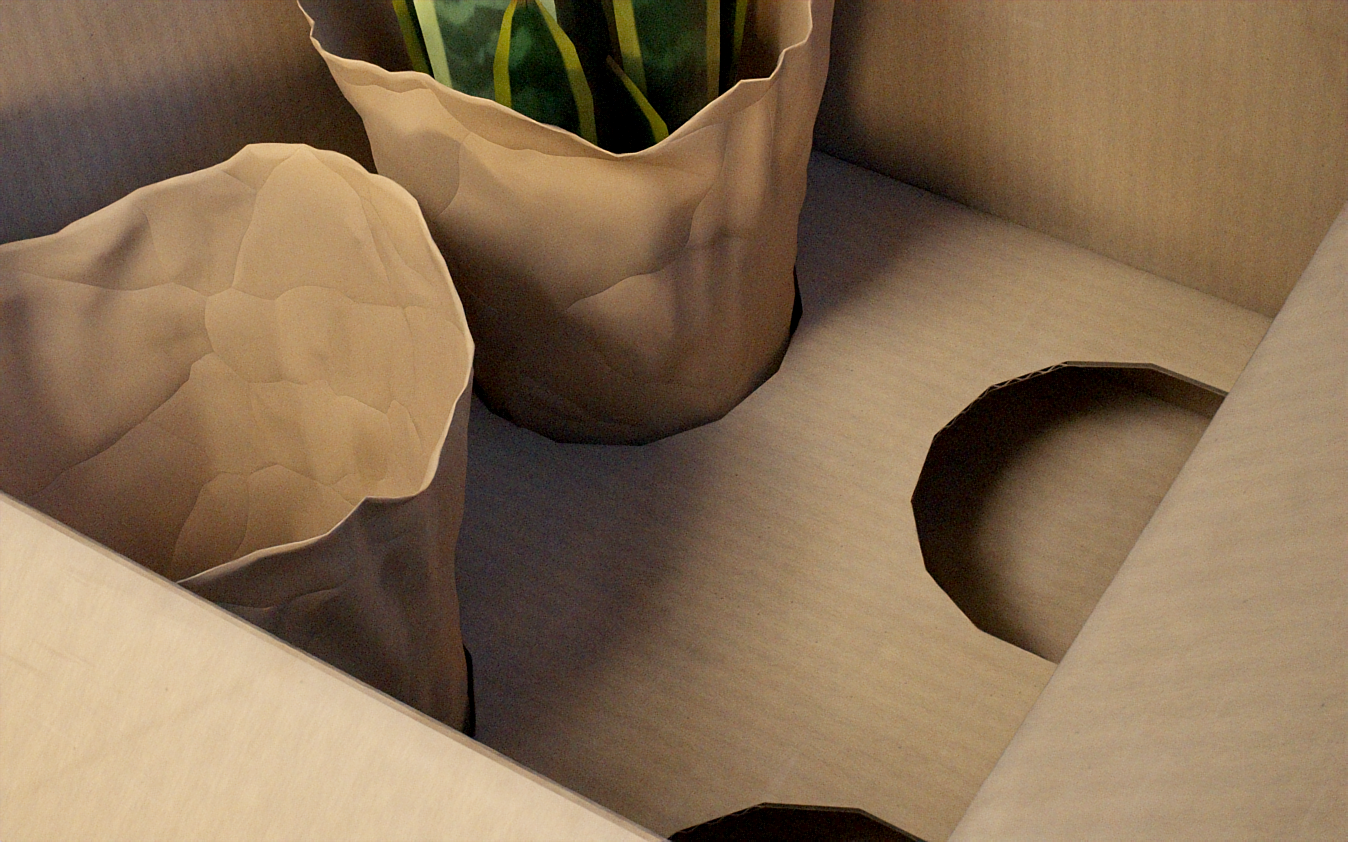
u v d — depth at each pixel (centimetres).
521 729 75.6
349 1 80.0
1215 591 41.4
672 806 73.2
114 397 75.2
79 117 74.5
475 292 78.1
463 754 44.2
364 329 73.3
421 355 70.9
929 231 87.4
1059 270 85.5
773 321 83.2
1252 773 36.6
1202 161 80.6
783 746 74.1
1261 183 79.6
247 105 81.1
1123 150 82.4
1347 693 36.5
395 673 67.4
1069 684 42.4
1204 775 37.4
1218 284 83.9
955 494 87.7
